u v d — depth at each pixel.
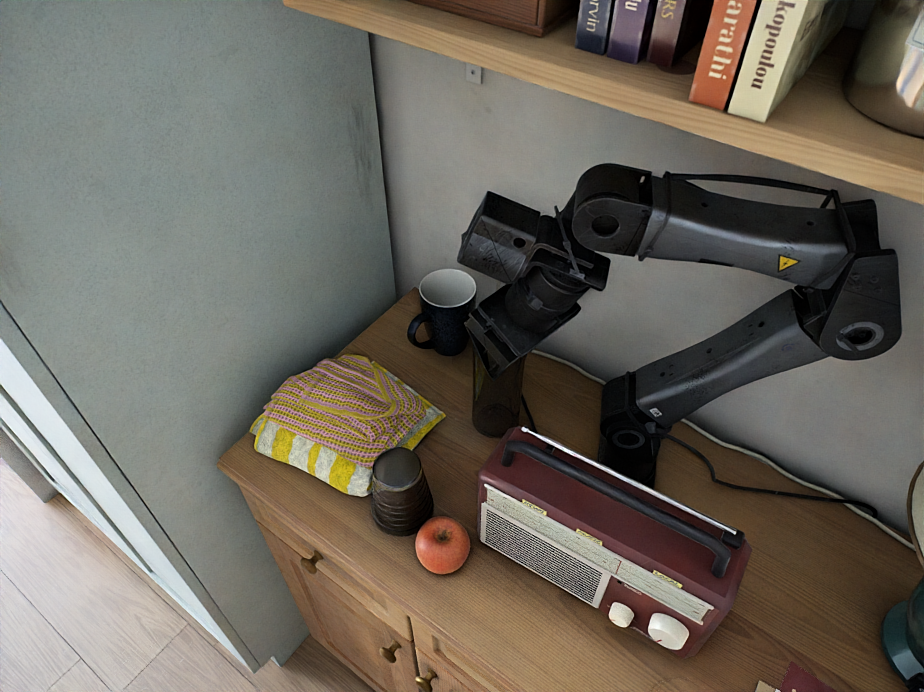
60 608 1.557
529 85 0.762
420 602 0.754
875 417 0.750
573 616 0.741
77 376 0.709
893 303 0.558
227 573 1.118
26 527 1.701
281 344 0.969
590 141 0.758
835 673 0.697
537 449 0.653
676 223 0.553
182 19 0.632
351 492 0.831
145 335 0.759
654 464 0.854
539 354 1.007
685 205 0.562
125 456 0.815
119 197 0.658
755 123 0.437
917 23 0.391
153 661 1.473
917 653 0.670
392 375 0.979
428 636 0.807
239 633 1.242
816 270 0.560
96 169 0.627
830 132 0.428
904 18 0.398
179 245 0.743
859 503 0.822
